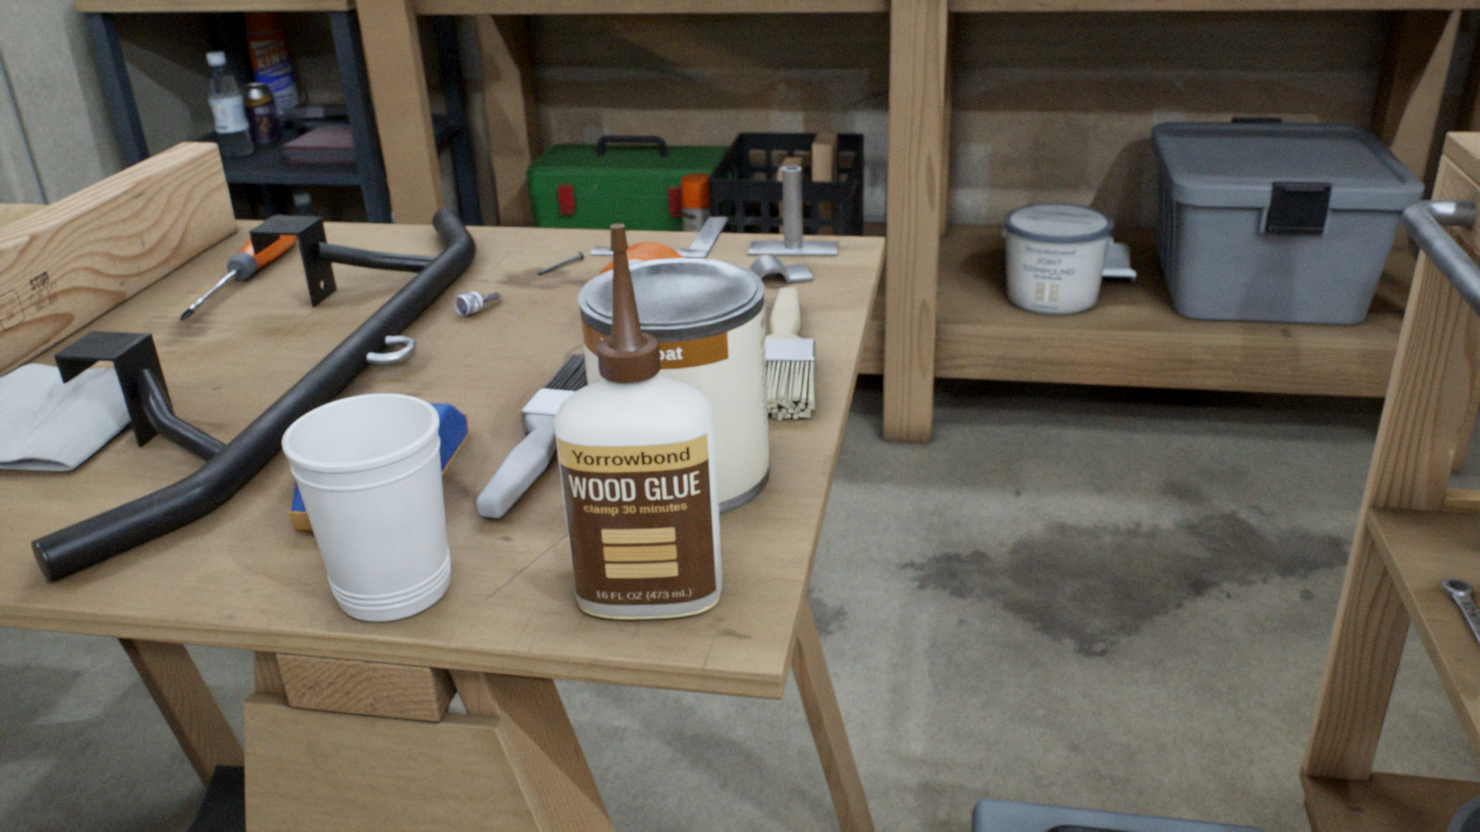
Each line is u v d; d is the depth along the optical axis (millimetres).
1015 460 2246
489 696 657
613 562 617
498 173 2759
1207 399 2427
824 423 820
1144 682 1700
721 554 688
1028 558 1971
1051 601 1869
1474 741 898
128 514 706
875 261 1080
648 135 2759
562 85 2741
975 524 2064
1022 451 2274
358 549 617
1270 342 2144
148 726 1695
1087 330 2194
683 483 598
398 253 1062
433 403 790
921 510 2108
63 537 685
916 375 2252
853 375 889
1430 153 2480
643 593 626
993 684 1708
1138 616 1829
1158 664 1732
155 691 1486
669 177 2500
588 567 622
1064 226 2222
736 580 666
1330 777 1314
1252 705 1651
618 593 626
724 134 2726
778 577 667
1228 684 1690
